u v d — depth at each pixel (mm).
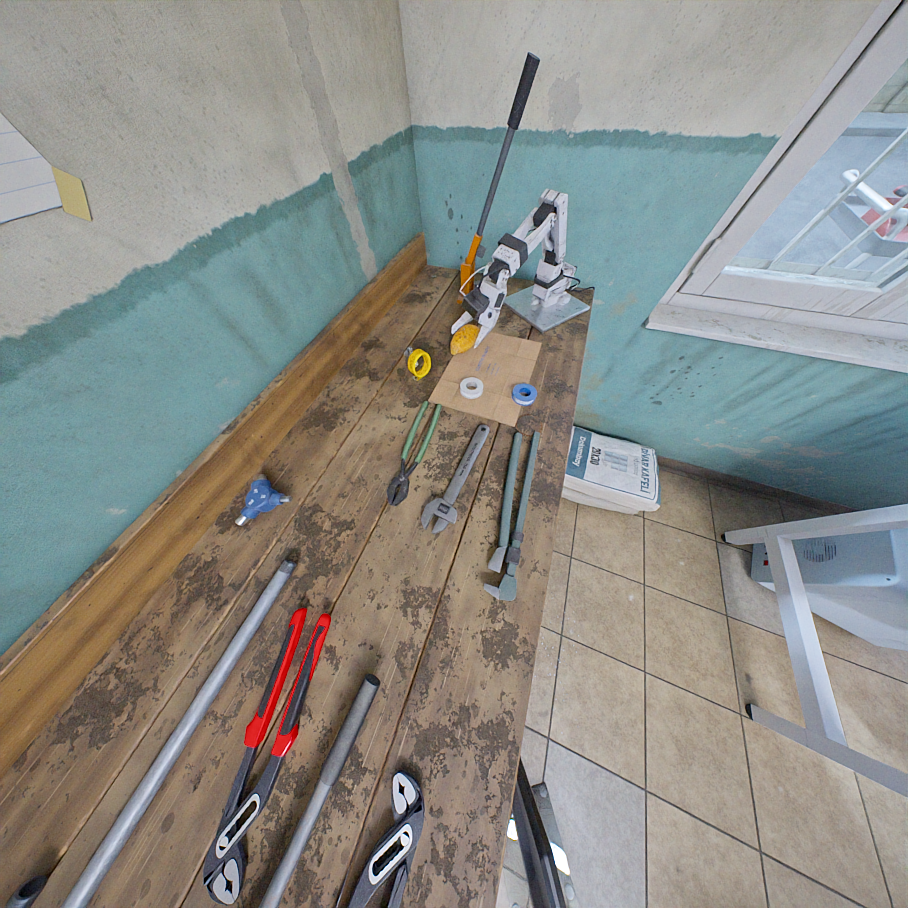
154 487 352
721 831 745
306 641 333
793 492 1164
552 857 381
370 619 342
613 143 528
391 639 330
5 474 241
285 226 410
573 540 1172
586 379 1055
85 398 272
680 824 753
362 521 411
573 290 705
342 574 372
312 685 310
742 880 701
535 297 673
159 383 324
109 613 326
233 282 366
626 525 1194
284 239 415
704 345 787
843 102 450
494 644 323
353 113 462
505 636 327
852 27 367
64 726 300
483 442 470
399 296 740
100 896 239
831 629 969
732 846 730
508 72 502
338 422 517
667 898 692
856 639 952
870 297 633
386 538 396
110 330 274
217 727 295
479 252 614
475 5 455
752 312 748
